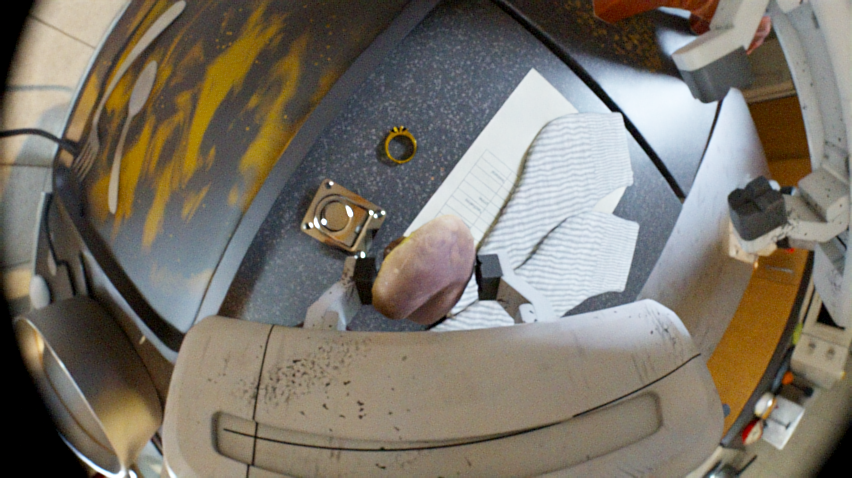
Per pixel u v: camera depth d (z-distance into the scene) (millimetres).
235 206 166
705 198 390
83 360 72
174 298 153
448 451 60
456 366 82
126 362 119
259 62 166
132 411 96
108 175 133
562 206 211
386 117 190
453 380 78
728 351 657
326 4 174
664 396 65
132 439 79
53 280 102
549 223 209
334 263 185
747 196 62
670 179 249
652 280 364
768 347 508
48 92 75
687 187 250
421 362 83
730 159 412
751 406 428
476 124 202
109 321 125
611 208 226
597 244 219
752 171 440
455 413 69
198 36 152
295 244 179
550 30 213
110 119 131
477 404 71
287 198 178
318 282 183
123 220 139
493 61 204
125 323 138
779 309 545
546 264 203
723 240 410
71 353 63
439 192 197
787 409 352
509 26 206
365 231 181
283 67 170
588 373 78
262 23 164
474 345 88
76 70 102
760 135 1007
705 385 60
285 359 77
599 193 218
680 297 383
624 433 59
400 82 191
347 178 186
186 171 156
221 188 163
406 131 188
